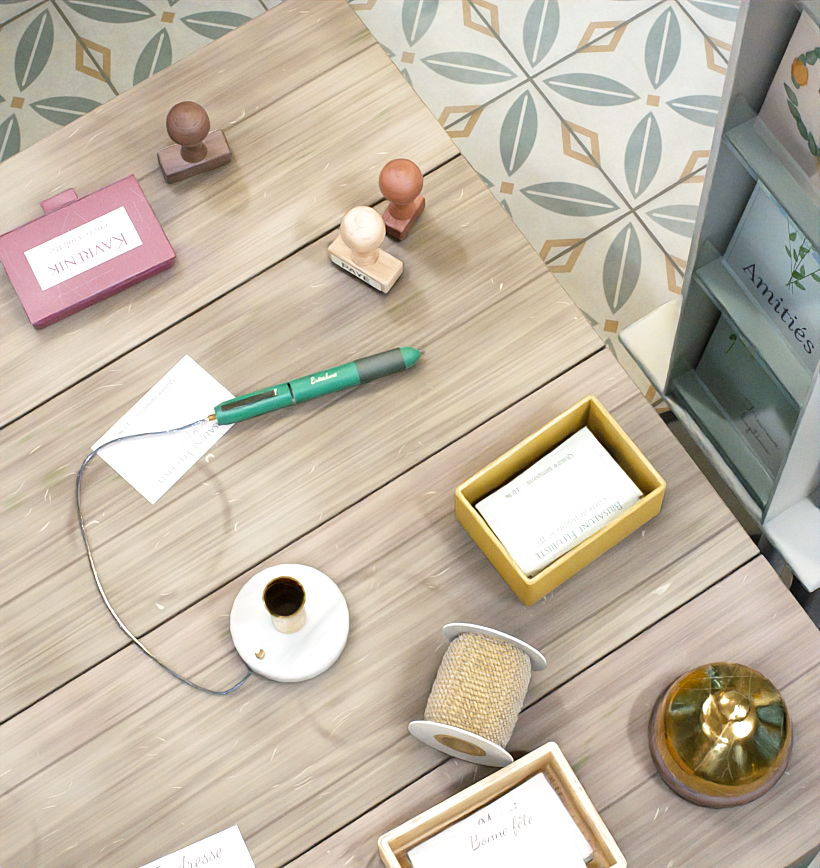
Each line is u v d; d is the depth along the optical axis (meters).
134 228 1.455
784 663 1.359
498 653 1.305
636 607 1.374
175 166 1.471
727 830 1.322
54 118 2.557
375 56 1.519
